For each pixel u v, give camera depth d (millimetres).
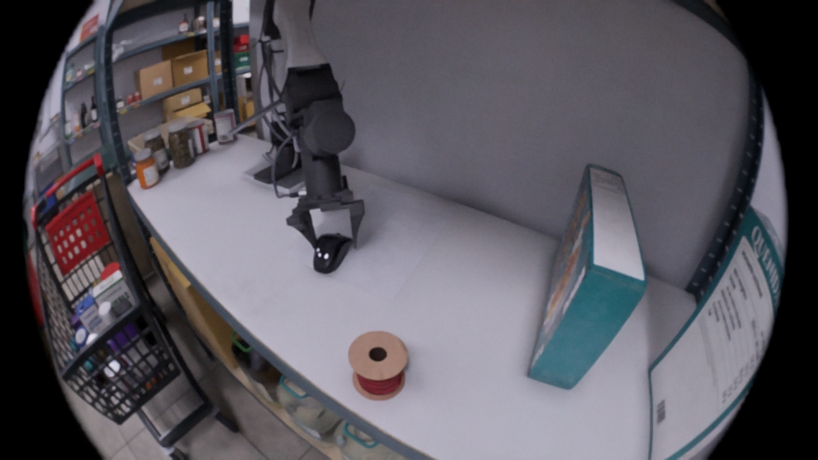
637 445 245
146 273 1581
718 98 311
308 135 387
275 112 550
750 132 261
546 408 318
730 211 355
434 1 542
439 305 461
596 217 319
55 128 1744
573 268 325
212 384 1139
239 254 526
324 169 445
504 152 630
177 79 2669
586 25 416
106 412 404
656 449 215
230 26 846
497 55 538
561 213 618
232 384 1163
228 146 965
